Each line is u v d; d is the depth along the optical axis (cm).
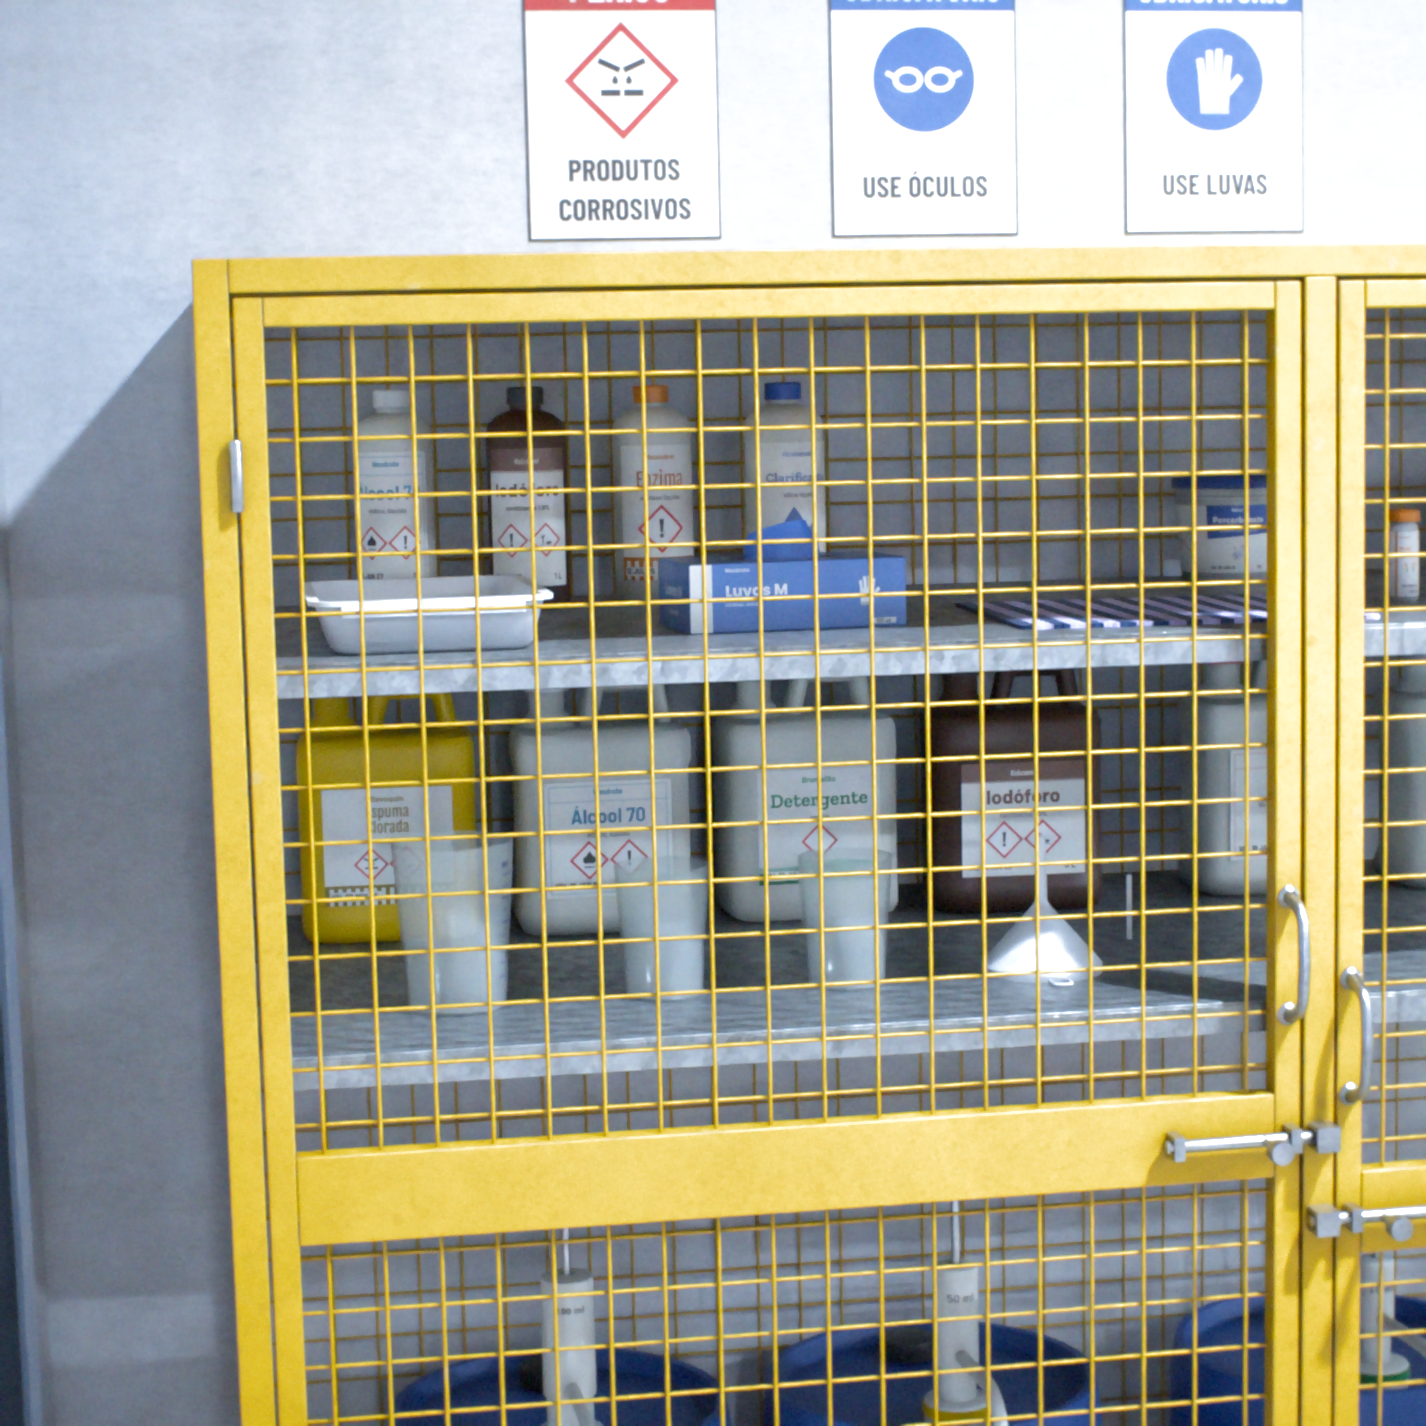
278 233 316.7
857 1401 315.4
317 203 317.0
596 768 250.6
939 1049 262.0
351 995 278.0
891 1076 339.1
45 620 317.0
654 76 321.5
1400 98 336.6
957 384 331.4
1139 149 331.8
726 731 309.8
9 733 306.3
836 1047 260.3
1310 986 262.9
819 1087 337.8
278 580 320.8
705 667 251.2
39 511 315.6
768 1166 256.2
